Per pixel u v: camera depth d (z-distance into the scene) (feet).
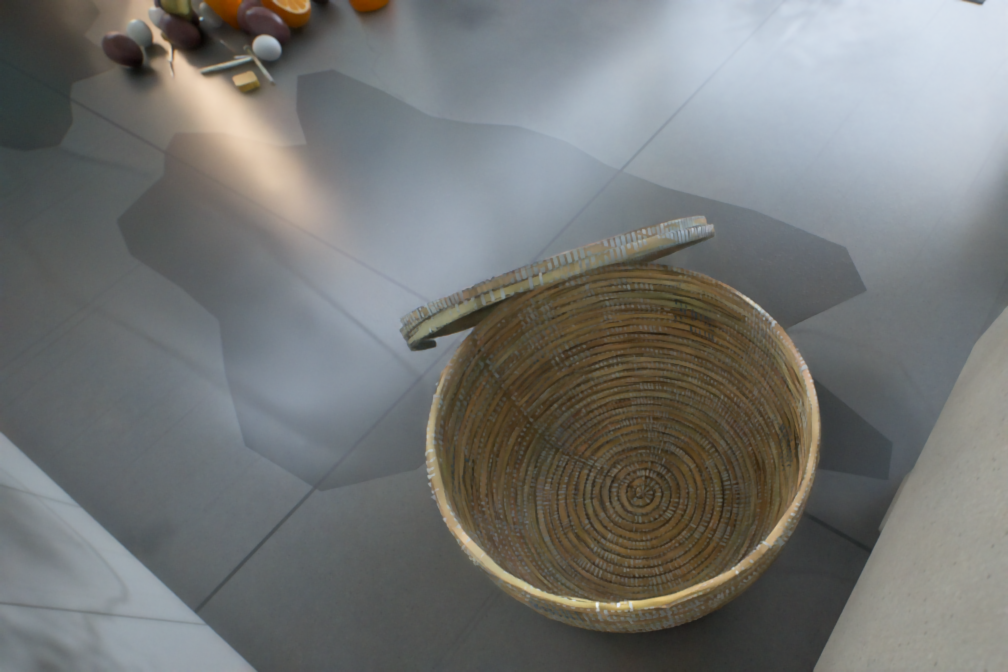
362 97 3.333
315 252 2.776
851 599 1.170
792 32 3.435
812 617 1.901
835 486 2.107
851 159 2.904
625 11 3.623
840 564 1.976
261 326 2.579
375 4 3.732
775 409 1.840
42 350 2.576
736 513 2.049
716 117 3.105
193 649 1.765
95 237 2.897
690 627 1.904
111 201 3.018
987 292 2.481
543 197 2.879
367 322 2.562
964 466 0.903
